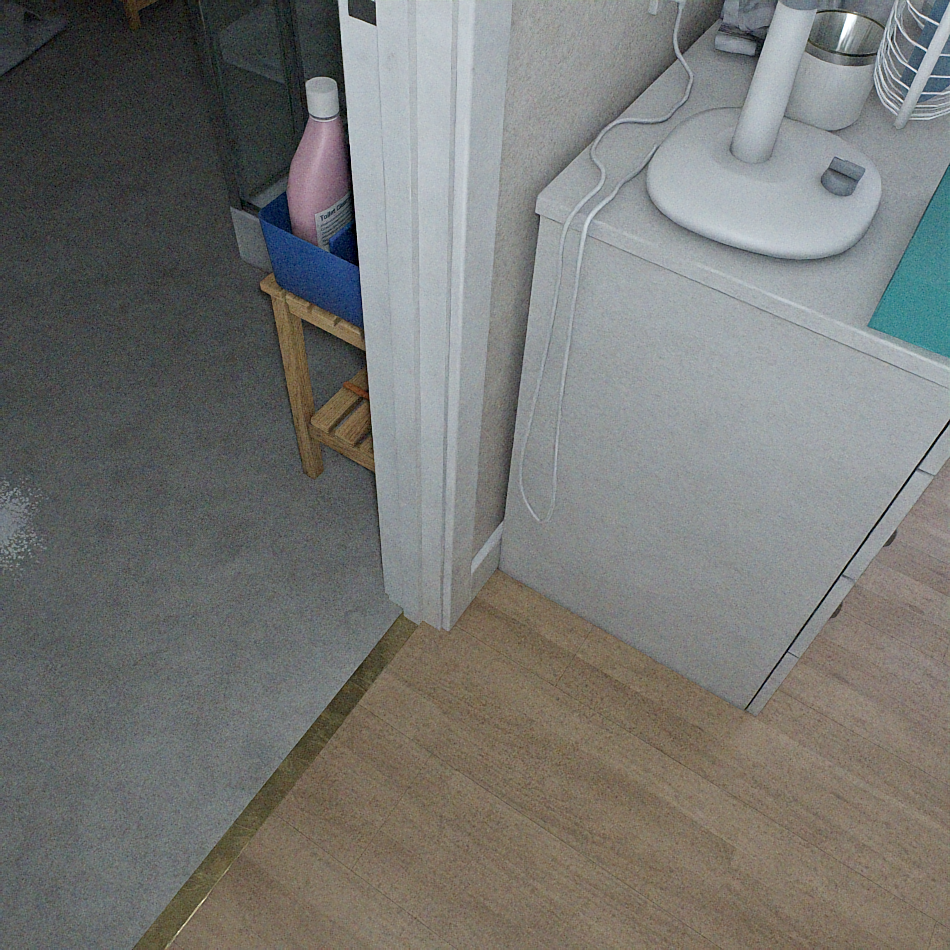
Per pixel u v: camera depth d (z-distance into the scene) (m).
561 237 0.907
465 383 0.999
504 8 0.701
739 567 1.158
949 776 1.341
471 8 0.665
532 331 1.078
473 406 1.056
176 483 1.604
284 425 1.694
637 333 0.986
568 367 1.085
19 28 2.421
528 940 1.186
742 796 1.310
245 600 1.469
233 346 1.813
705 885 1.235
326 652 1.419
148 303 1.877
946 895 1.241
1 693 1.360
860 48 0.998
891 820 1.298
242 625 1.442
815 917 1.217
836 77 0.951
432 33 0.691
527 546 1.418
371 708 1.367
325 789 1.292
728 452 1.030
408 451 1.104
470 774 1.313
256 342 1.822
